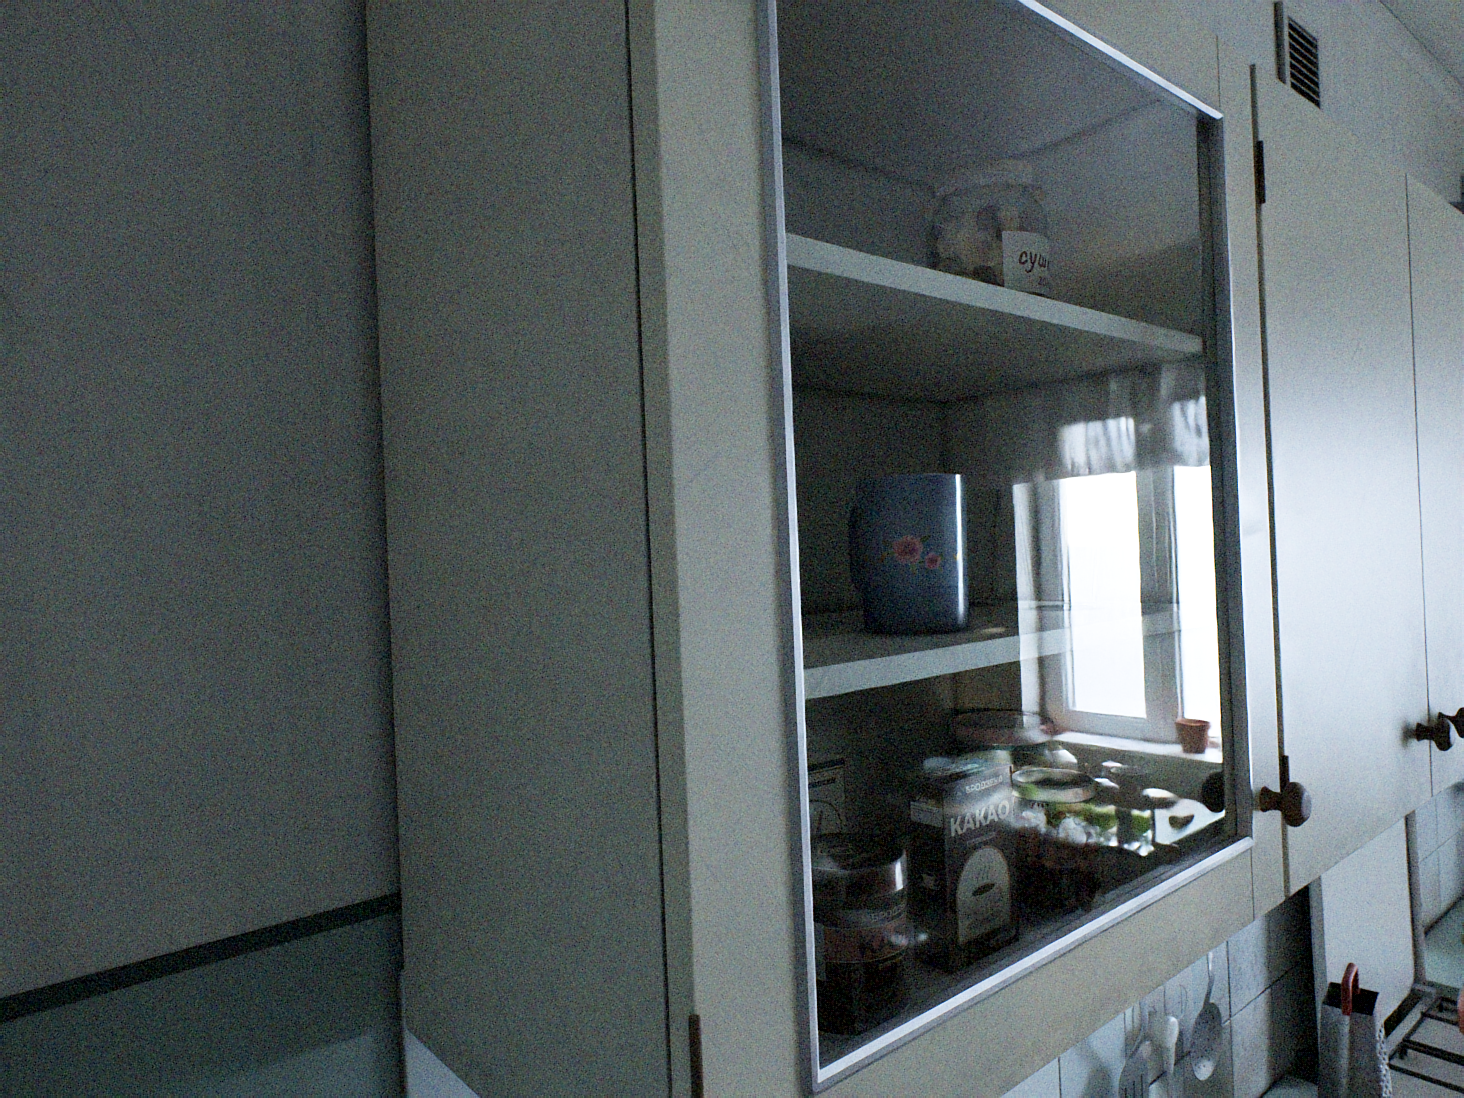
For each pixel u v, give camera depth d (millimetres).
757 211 414
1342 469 873
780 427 416
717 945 388
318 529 598
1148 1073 1236
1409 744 978
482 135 495
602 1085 432
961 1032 490
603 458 416
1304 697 799
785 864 414
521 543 476
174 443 548
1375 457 934
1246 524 734
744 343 407
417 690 584
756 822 404
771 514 414
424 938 587
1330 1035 1324
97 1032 516
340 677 604
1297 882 779
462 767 537
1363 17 1928
